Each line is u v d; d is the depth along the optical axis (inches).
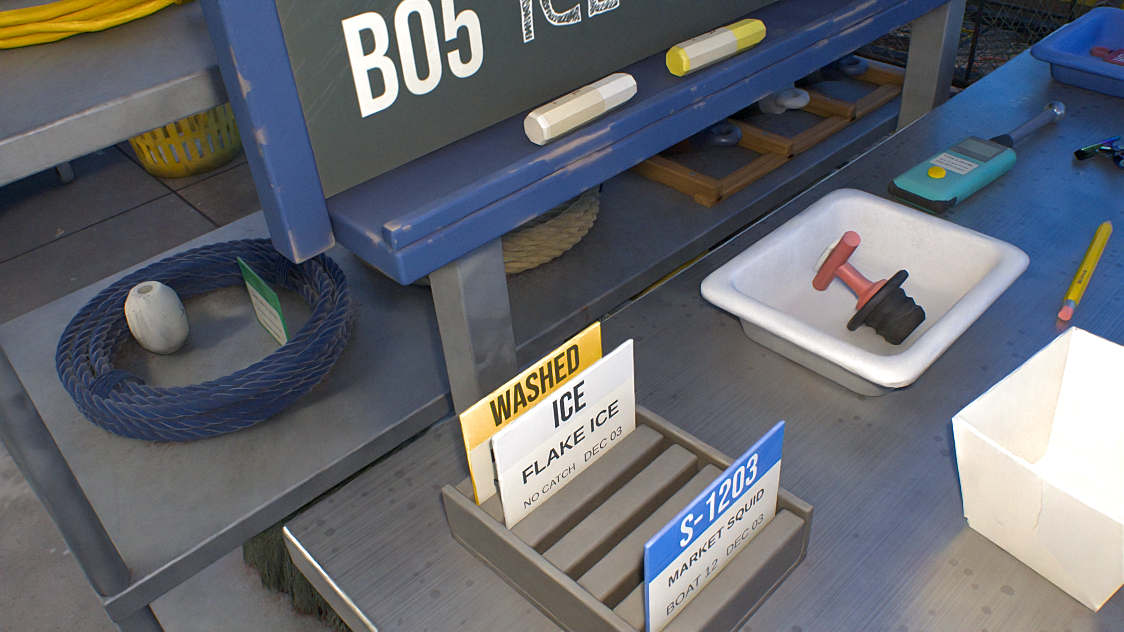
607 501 20.09
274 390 37.70
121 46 28.36
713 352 26.42
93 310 42.73
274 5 17.80
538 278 45.50
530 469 19.55
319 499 48.94
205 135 113.49
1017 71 41.12
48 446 27.59
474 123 22.92
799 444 23.22
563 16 23.52
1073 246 29.51
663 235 47.95
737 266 26.43
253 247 46.02
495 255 26.70
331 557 21.30
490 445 19.90
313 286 44.68
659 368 26.02
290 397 38.45
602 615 17.51
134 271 48.77
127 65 26.86
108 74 26.36
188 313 45.16
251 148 19.29
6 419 26.26
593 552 19.16
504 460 18.74
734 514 18.03
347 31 19.41
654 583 16.56
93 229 106.55
